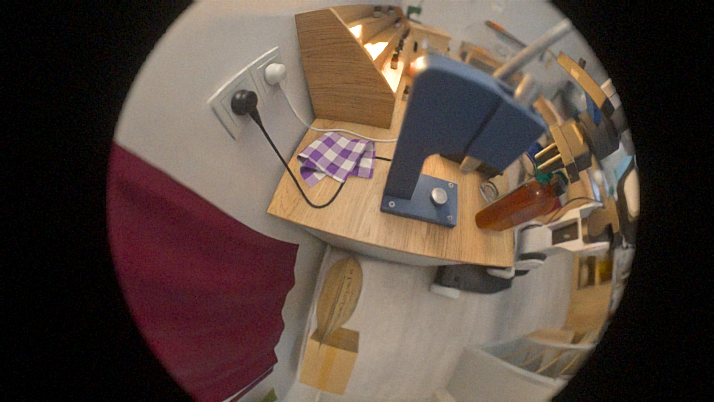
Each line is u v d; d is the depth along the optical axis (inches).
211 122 5.21
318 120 16.29
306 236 24.17
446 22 52.13
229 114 5.99
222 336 4.96
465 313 34.82
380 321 34.19
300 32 7.19
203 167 5.59
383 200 12.21
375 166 14.29
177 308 2.36
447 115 5.02
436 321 34.23
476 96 3.90
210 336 3.94
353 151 14.23
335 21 6.51
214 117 5.28
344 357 21.30
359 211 12.68
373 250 24.06
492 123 4.39
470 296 36.78
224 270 6.25
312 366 19.65
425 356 29.90
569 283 34.10
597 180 15.26
